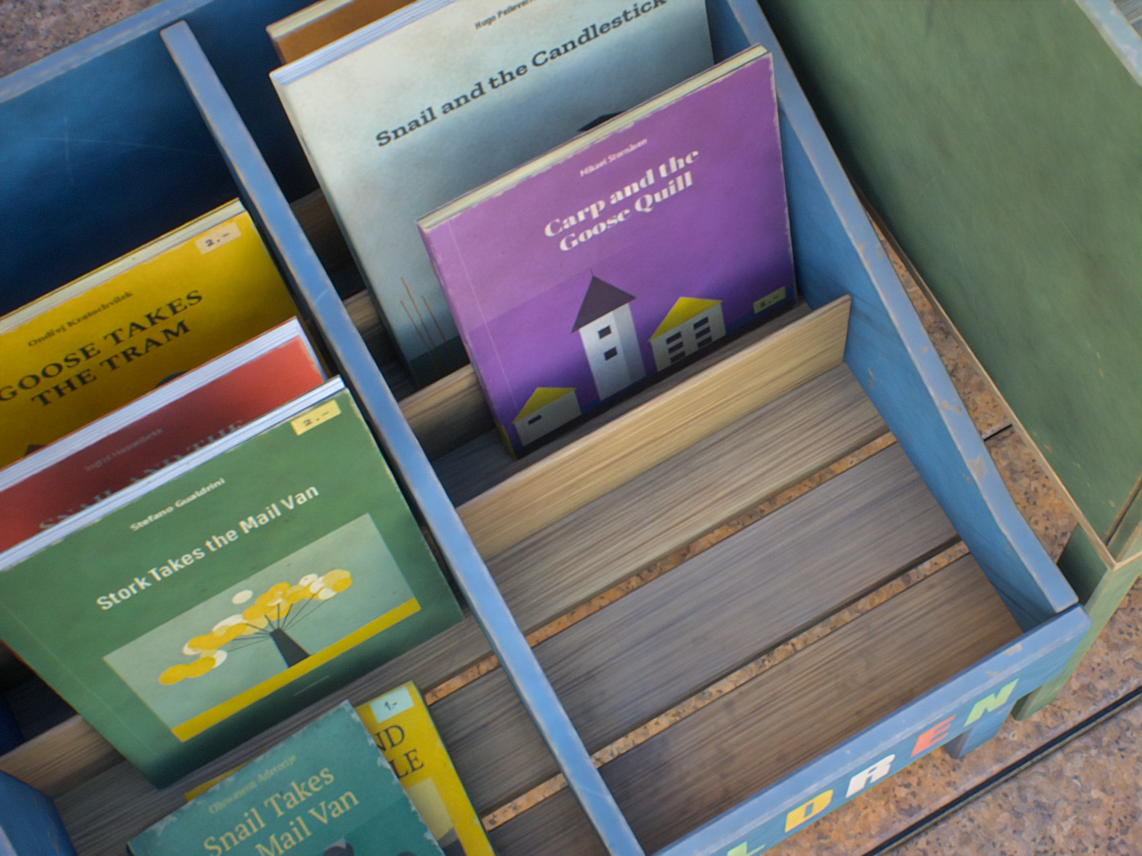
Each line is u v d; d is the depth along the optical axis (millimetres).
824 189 1055
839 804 1121
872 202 1093
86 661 970
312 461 941
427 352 1160
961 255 1003
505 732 1118
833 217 1065
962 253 1000
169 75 1053
